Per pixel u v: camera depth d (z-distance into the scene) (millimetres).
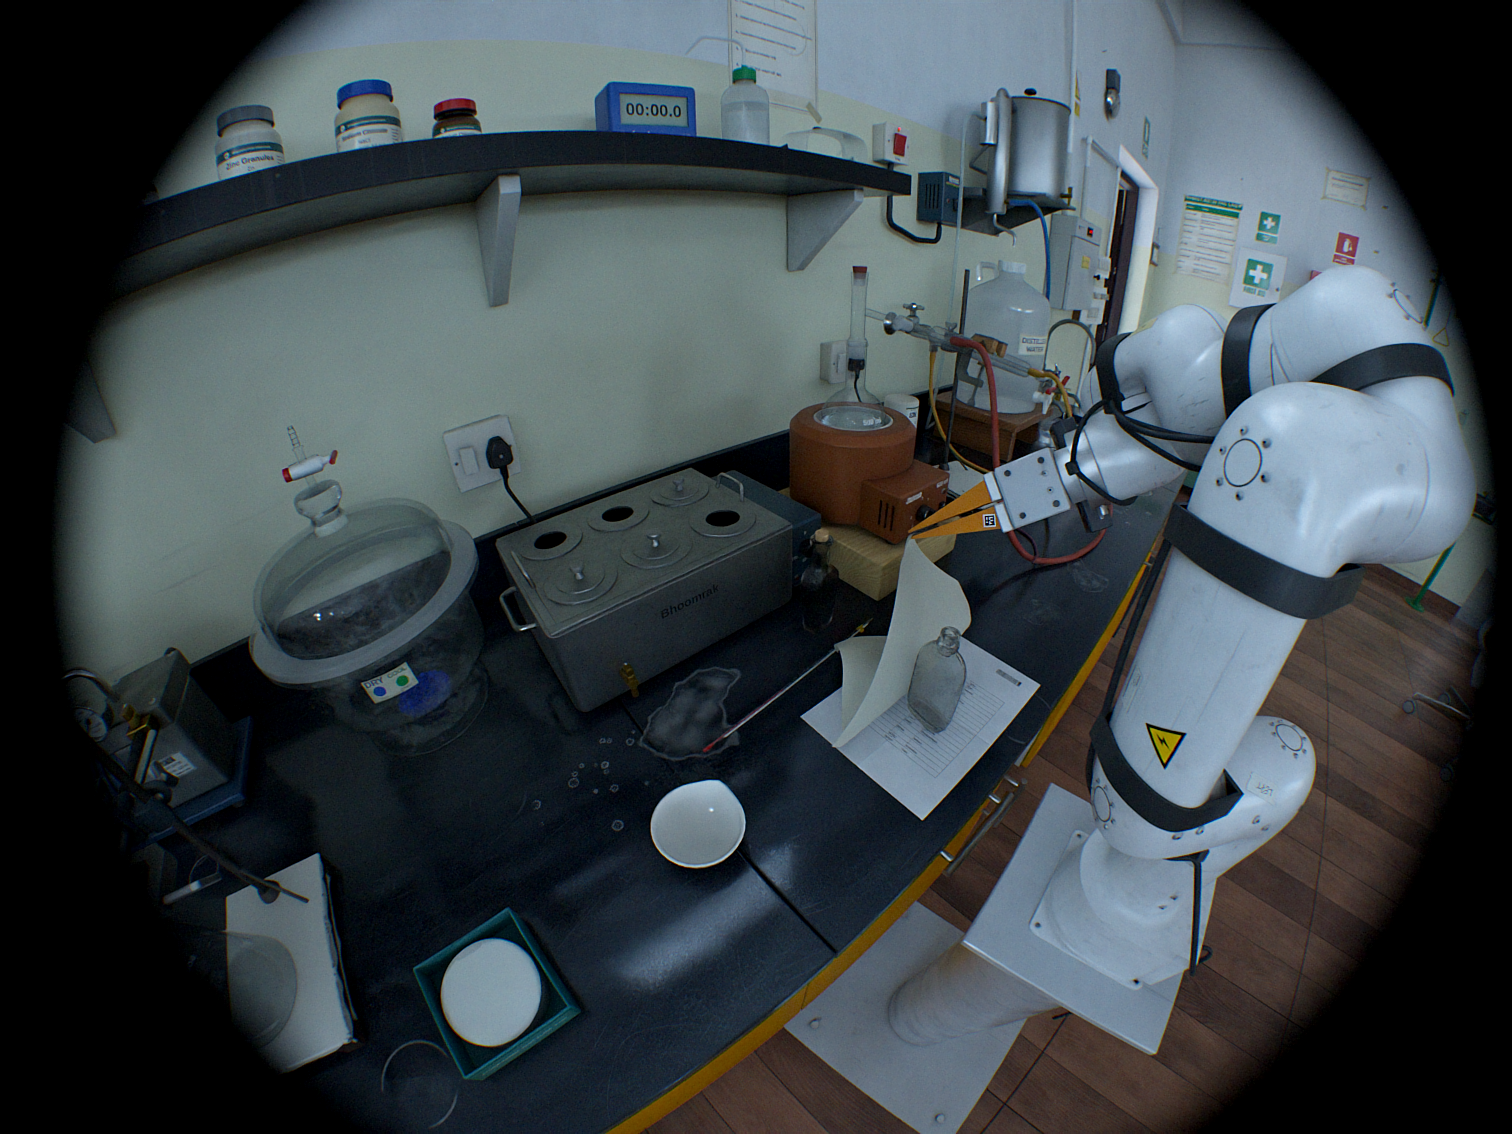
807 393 1042
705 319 806
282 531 485
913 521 702
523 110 465
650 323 744
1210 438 248
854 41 692
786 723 534
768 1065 748
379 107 290
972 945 347
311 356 439
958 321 1308
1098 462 371
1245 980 691
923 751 494
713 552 577
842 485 709
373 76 329
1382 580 2014
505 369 625
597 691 523
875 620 677
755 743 512
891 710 544
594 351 704
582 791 455
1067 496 405
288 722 480
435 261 496
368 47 305
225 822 341
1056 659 595
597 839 411
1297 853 921
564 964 309
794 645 640
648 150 439
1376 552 123
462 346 570
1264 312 198
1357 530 113
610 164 428
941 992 554
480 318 570
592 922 343
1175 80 1930
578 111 509
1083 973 306
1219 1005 666
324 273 408
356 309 455
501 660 610
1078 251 1468
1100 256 1795
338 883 326
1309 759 188
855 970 921
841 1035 793
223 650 451
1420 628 1594
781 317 909
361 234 418
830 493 723
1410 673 1361
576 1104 216
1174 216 2441
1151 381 295
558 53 447
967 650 619
